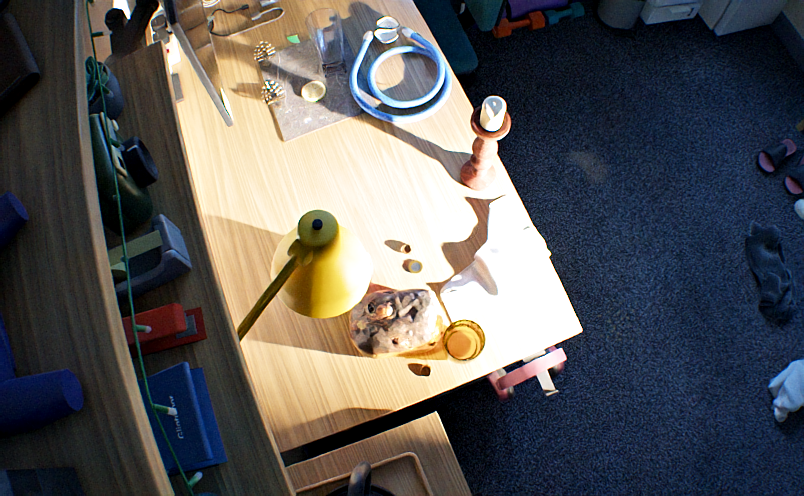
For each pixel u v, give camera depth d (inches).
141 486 10.73
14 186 12.93
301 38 51.32
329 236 27.23
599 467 67.03
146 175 22.82
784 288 71.45
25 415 9.85
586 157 79.76
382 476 38.10
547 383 44.93
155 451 11.47
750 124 82.42
